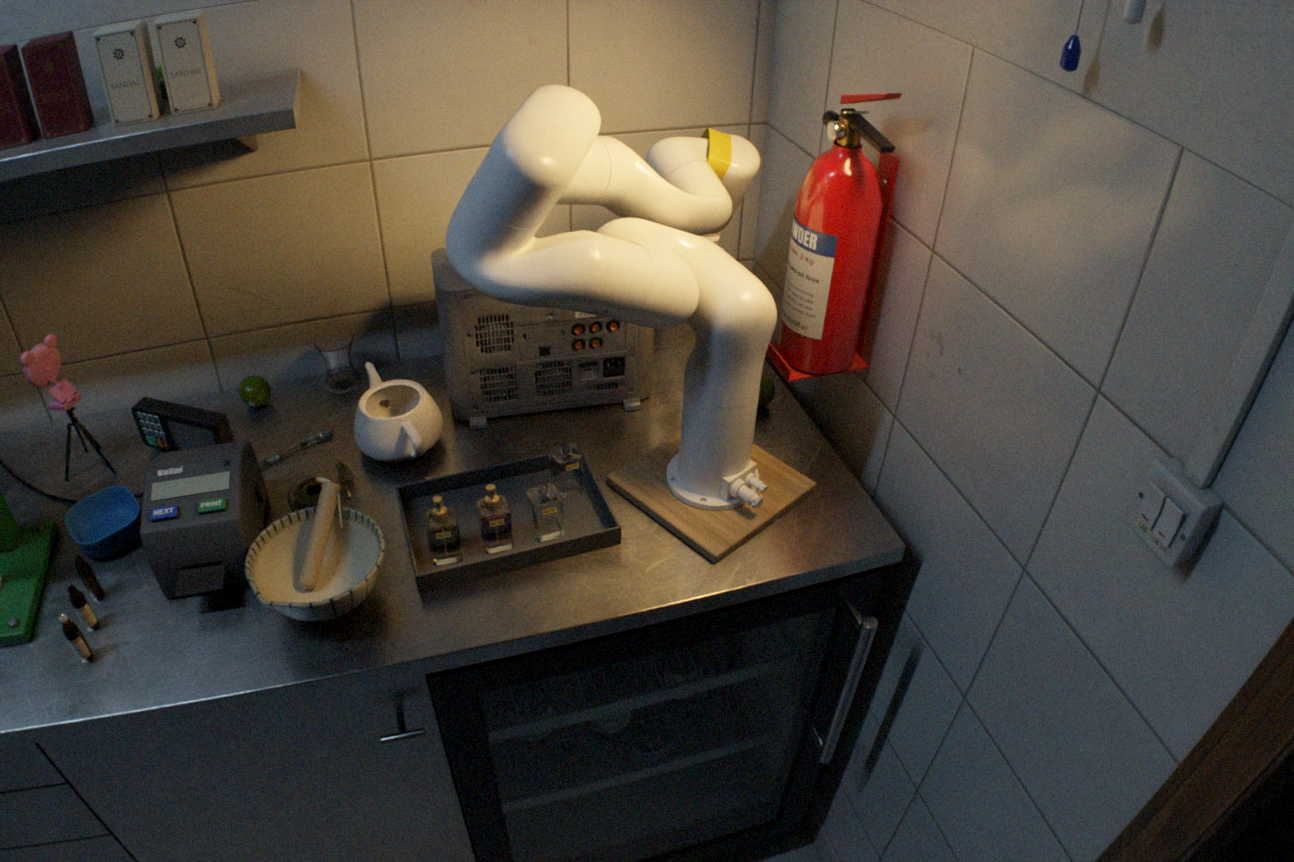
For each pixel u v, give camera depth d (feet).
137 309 3.980
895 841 4.351
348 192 4.005
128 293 3.916
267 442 4.064
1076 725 2.850
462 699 3.310
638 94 4.161
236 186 3.801
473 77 3.863
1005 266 2.884
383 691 3.342
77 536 3.426
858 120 3.206
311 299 4.272
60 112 2.895
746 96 4.337
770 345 3.912
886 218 3.536
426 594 3.345
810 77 3.923
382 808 3.861
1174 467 2.232
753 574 3.473
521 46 3.842
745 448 3.608
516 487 3.838
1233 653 2.137
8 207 3.458
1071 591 2.808
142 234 3.773
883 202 3.533
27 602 3.098
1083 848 2.854
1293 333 1.830
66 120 2.922
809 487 3.825
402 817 3.959
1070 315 2.616
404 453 3.856
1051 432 2.801
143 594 3.263
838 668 4.053
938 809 3.875
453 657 3.140
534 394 4.202
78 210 3.593
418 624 3.224
